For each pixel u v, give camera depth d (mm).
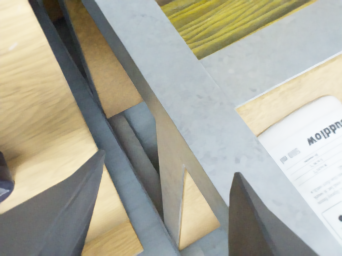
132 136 637
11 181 245
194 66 216
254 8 470
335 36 227
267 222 120
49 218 103
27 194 328
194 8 477
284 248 108
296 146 249
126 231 554
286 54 222
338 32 228
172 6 472
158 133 265
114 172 630
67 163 320
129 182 622
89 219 144
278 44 225
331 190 235
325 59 219
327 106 257
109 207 474
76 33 456
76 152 313
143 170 608
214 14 485
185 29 484
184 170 248
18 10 177
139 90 242
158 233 582
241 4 482
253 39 227
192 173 212
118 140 598
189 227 425
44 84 225
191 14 476
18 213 103
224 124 198
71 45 732
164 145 265
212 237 579
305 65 218
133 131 667
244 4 478
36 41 196
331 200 234
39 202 110
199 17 485
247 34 481
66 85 237
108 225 535
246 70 217
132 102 651
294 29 230
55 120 260
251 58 221
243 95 209
